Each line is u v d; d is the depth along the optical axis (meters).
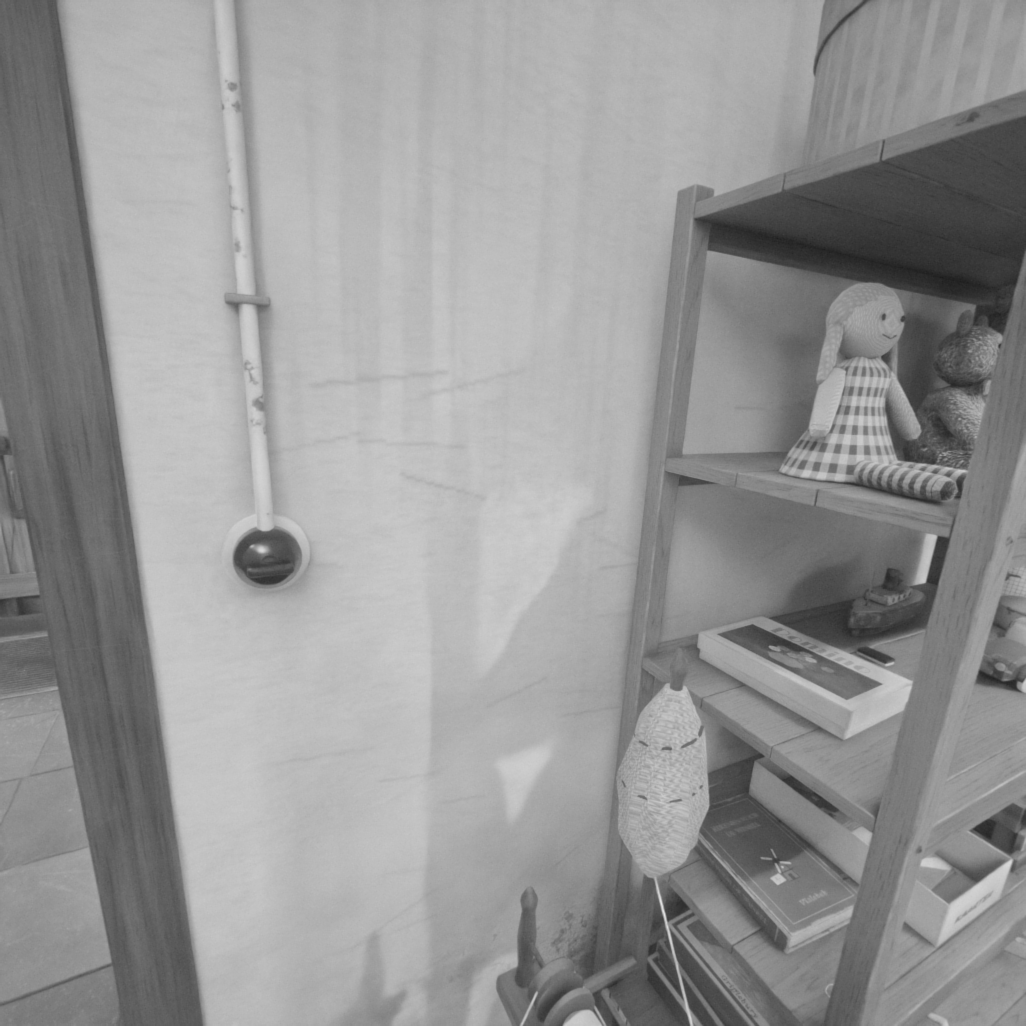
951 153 0.443
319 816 0.701
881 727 0.656
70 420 0.477
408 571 0.671
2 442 2.949
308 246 0.536
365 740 0.703
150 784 0.585
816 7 0.732
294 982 0.748
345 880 0.744
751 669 0.723
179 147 0.473
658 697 0.611
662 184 0.694
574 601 0.802
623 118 0.649
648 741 0.602
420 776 0.756
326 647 0.648
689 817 0.595
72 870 1.646
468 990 0.911
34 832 1.773
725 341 0.807
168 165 0.473
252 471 0.549
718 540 0.910
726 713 0.670
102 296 0.475
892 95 0.504
